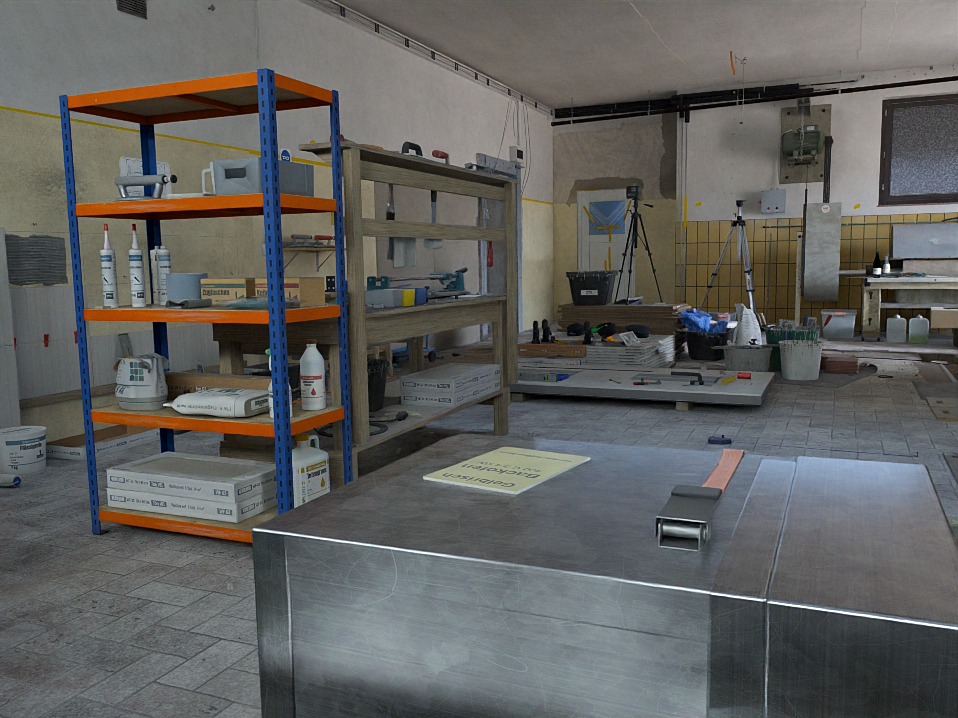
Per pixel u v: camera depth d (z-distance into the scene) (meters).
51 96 4.647
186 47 5.579
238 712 1.857
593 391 5.603
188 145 5.584
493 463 1.187
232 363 3.395
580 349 6.958
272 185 2.605
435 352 9.091
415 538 0.884
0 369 4.212
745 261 11.099
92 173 4.880
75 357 4.800
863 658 0.687
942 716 0.668
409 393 4.195
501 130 10.694
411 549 0.851
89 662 2.104
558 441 1.360
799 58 9.519
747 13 7.715
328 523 0.940
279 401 2.691
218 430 2.811
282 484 2.726
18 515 3.365
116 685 1.986
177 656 2.128
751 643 0.722
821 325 10.817
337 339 3.139
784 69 10.070
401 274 8.369
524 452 1.251
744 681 0.728
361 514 0.971
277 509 3.047
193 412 2.876
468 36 8.341
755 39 8.648
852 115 10.399
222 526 2.860
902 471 1.121
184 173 5.558
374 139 7.832
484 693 0.837
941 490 3.493
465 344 9.851
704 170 11.185
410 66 8.427
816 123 10.562
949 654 0.660
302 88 2.736
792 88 10.570
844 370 6.901
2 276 4.205
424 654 0.860
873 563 0.790
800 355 6.556
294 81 2.695
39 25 4.564
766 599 0.716
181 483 2.956
